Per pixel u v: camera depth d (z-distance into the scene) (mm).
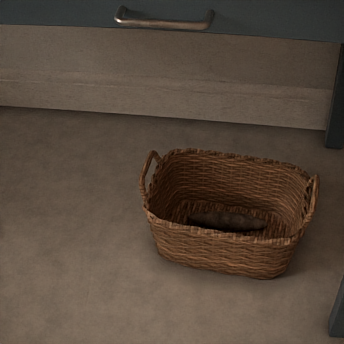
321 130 1502
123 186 1387
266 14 642
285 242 1068
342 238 1249
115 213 1328
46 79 1536
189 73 1466
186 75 1472
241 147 1467
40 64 1522
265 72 1425
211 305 1147
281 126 1515
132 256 1241
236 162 1240
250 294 1161
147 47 1433
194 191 1316
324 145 1461
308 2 622
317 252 1226
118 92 1527
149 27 680
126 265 1225
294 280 1179
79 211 1337
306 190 1155
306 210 1121
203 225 1269
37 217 1328
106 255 1245
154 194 1196
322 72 1395
